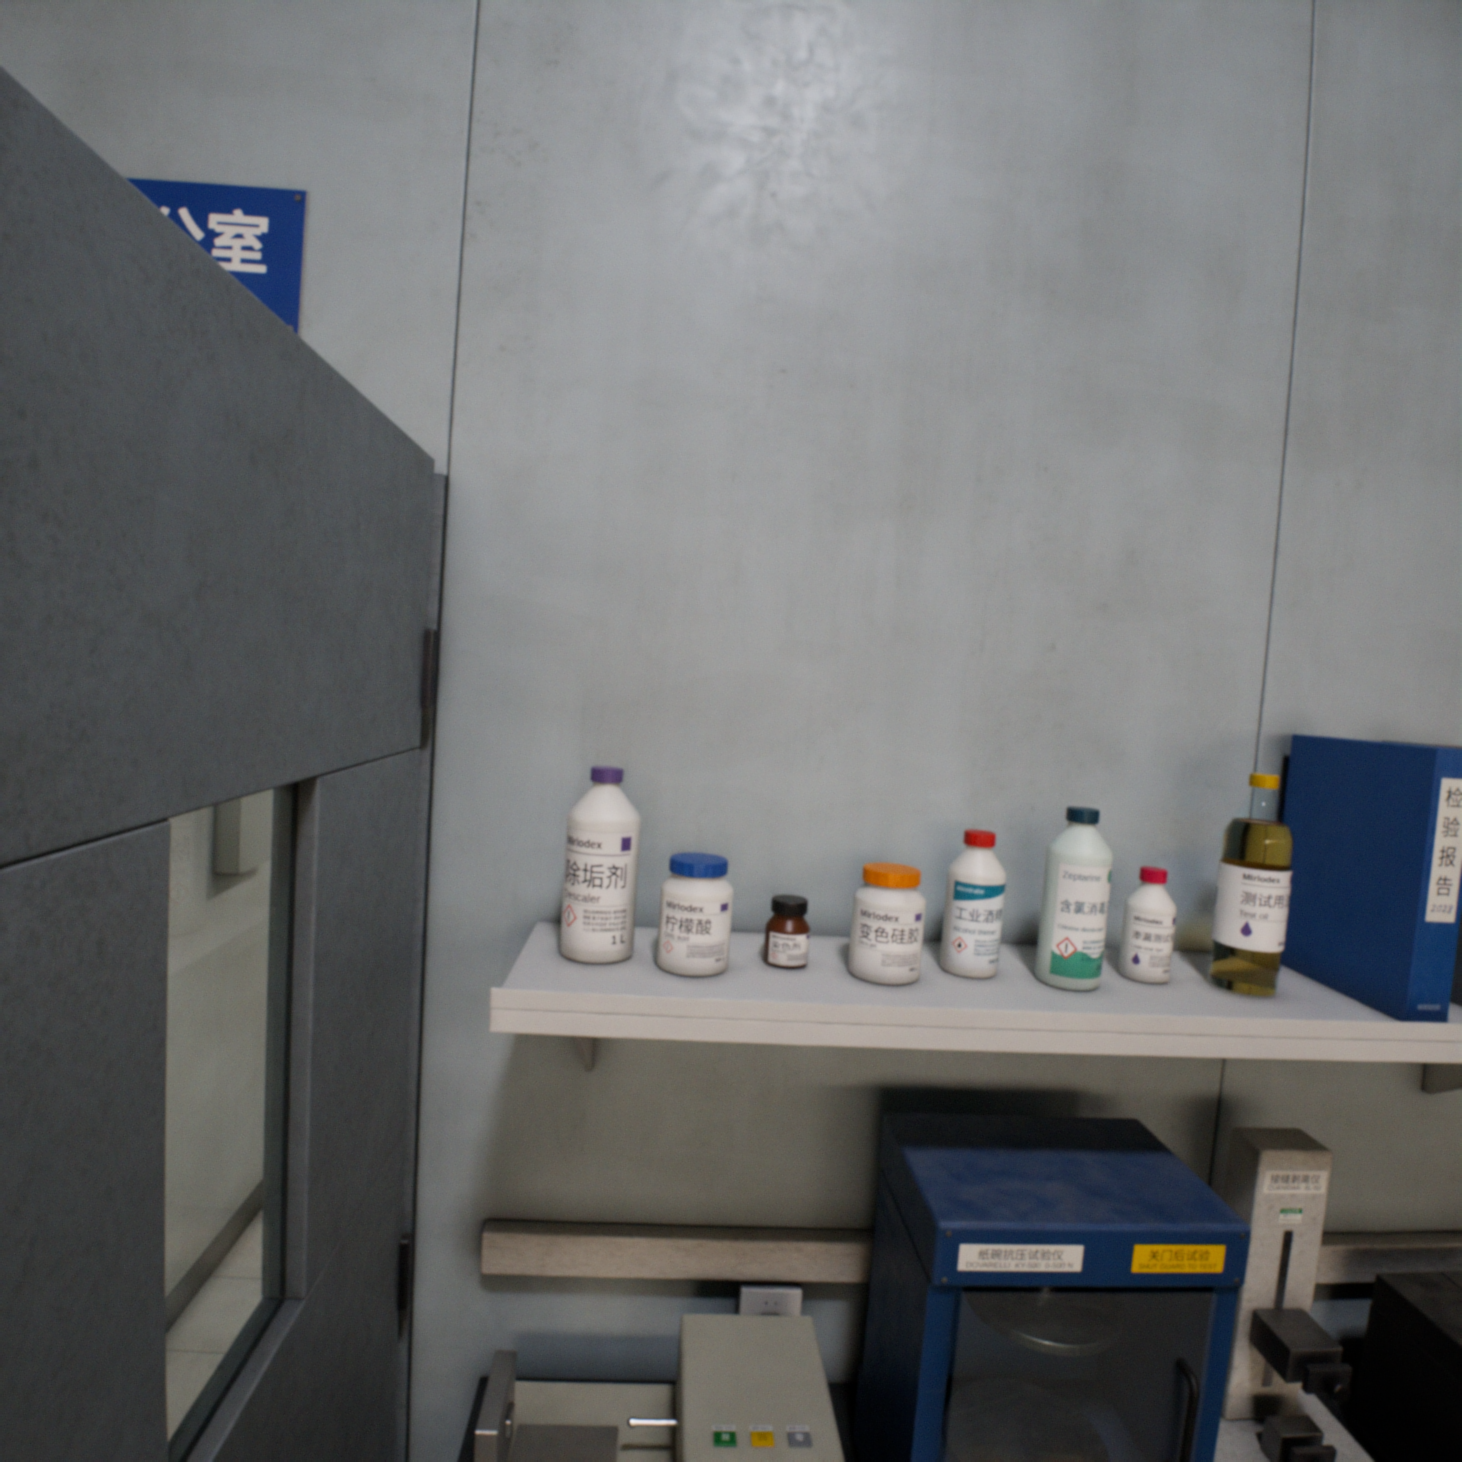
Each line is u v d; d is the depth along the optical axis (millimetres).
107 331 460
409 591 1033
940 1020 916
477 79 1133
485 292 1151
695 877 1020
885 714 1219
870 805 1226
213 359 568
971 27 1169
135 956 525
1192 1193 972
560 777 1196
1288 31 1196
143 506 505
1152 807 1252
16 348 397
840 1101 1249
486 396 1159
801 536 1197
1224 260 1211
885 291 1184
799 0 1153
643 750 1201
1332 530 1244
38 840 435
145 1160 546
